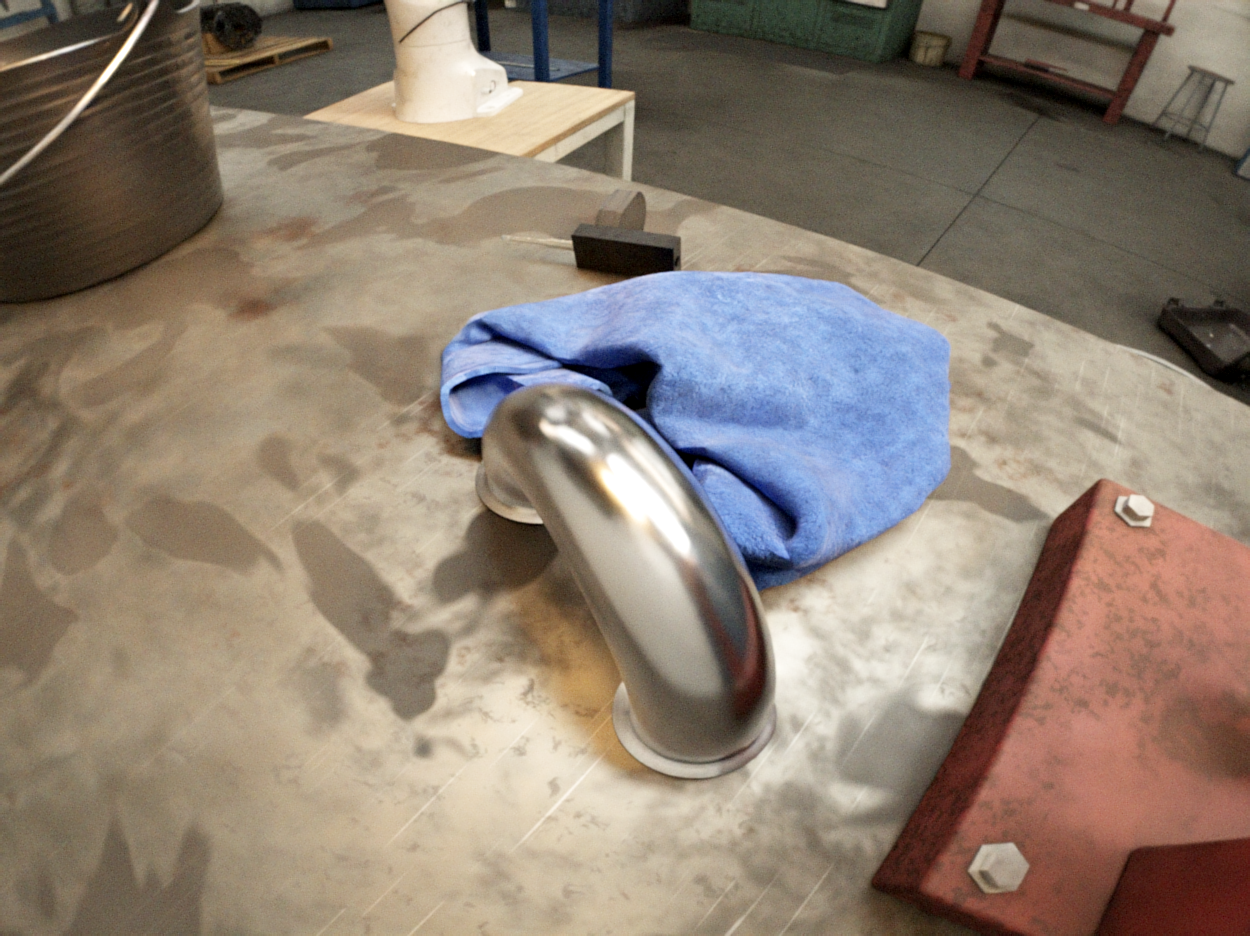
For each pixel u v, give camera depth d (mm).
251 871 207
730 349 341
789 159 2596
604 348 344
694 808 234
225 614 282
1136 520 266
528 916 204
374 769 240
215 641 273
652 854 221
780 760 247
